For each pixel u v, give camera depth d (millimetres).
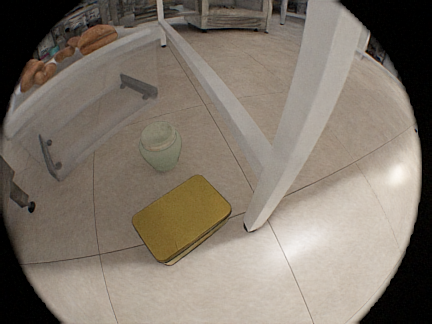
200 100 703
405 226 379
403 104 955
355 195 470
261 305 327
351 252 373
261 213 320
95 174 515
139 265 378
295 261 380
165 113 661
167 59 953
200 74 421
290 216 446
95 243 398
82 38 332
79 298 306
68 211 442
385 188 477
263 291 346
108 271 362
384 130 669
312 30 97
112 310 305
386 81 1209
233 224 439
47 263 341
